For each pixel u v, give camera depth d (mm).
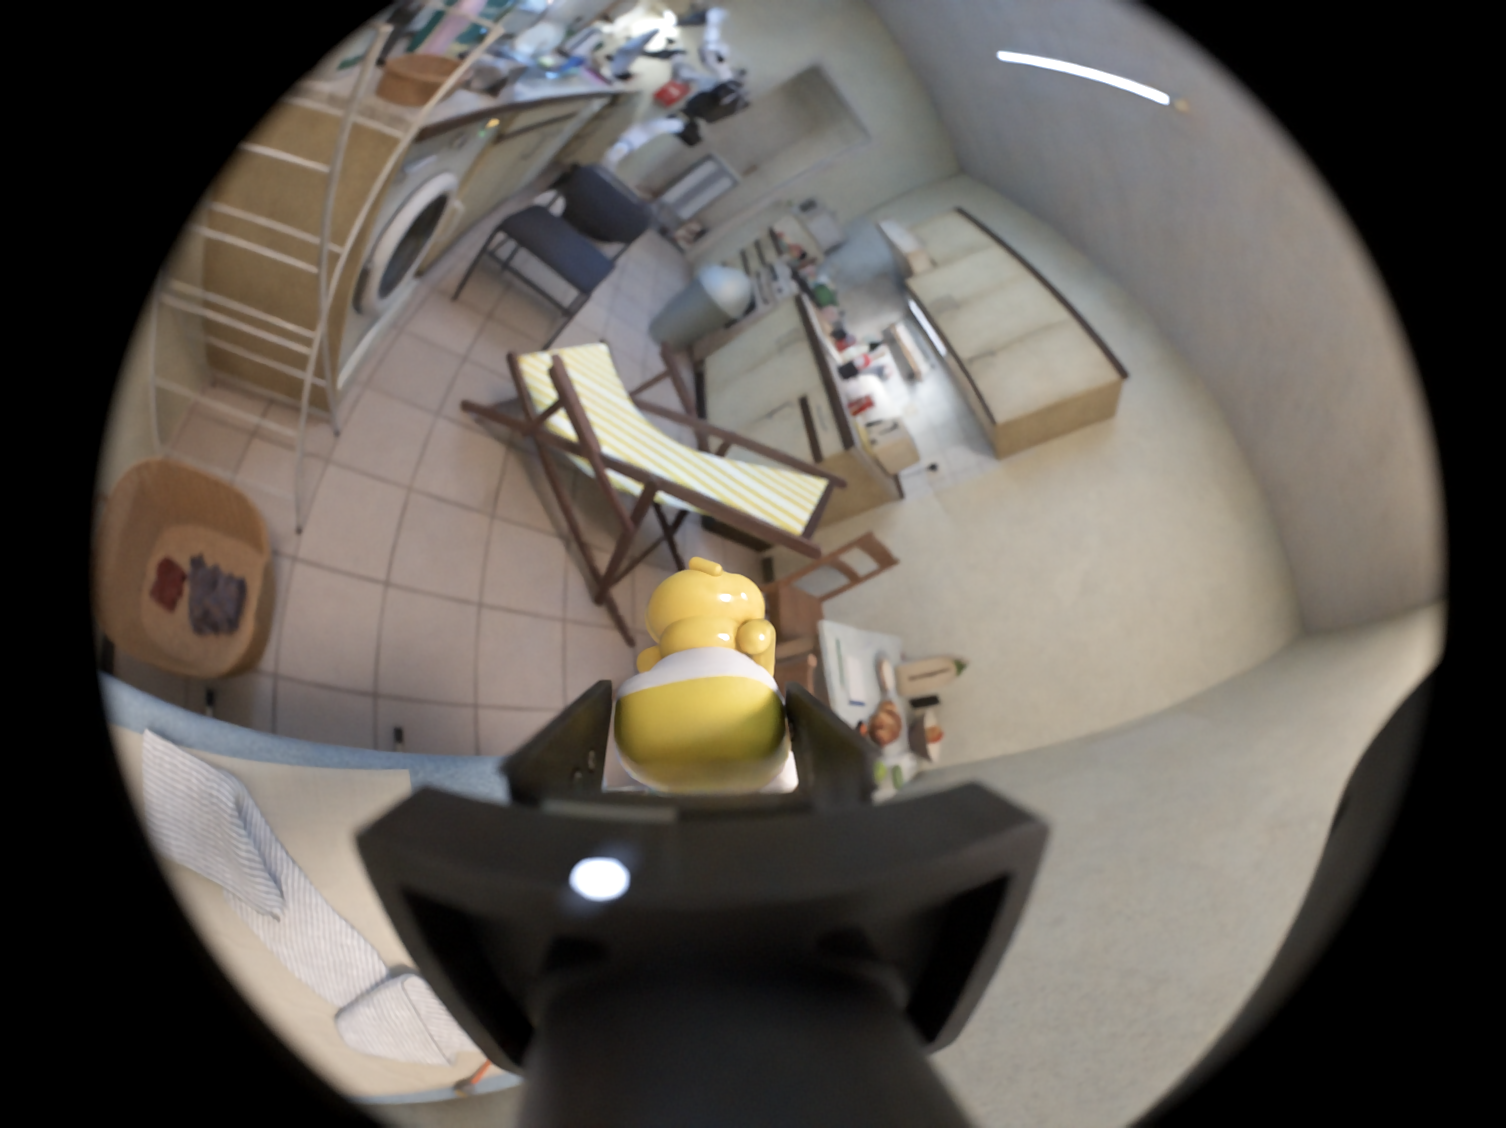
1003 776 1071
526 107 360
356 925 74
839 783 80
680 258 2827
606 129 1522
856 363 1865
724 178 2197
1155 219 624
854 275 2473
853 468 1626
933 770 1469
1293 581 599
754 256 2316
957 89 1009
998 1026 147
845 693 1055
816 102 1991
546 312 1410
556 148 1061
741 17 711
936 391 1913
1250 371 579
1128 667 1123
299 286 226
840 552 1407
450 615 856
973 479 1713
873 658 1325
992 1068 93
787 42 964
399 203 303
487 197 805
